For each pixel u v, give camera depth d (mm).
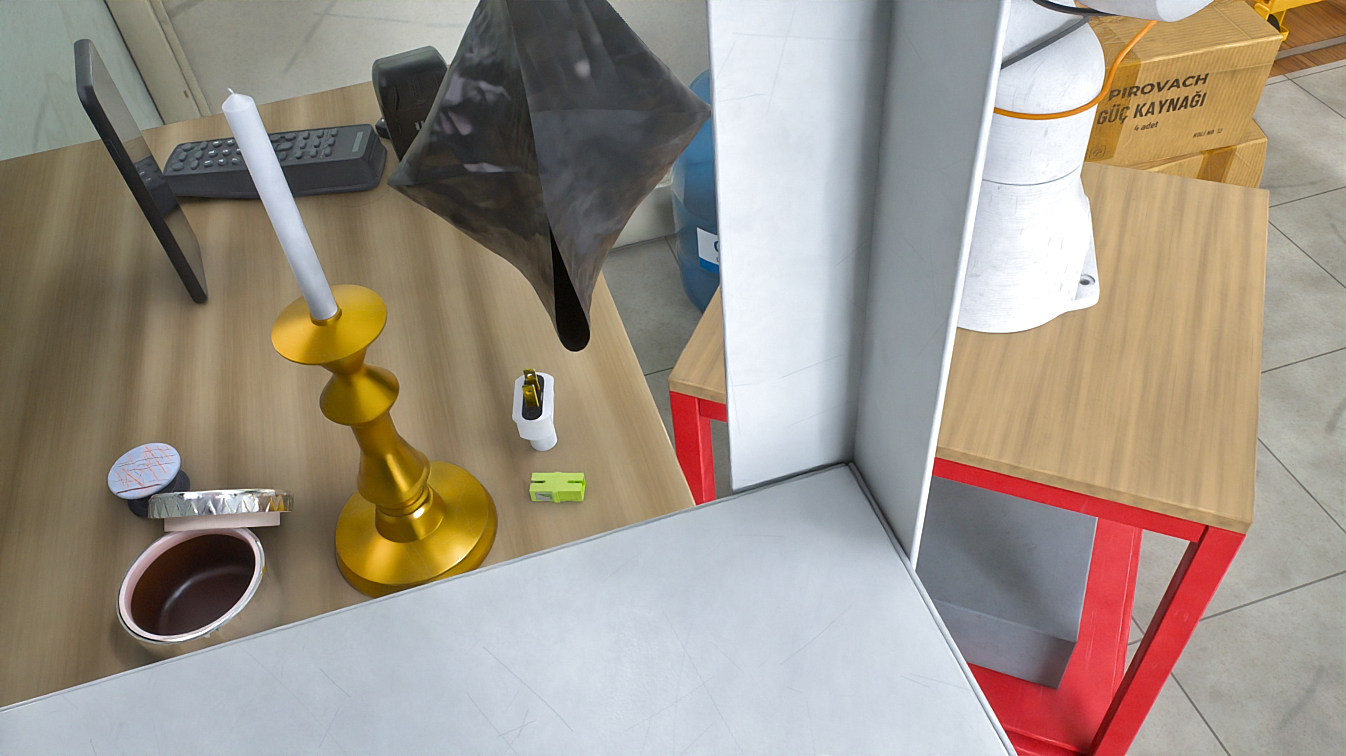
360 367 482
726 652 253
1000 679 1128
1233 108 1435
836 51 201
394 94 747
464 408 642
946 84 185
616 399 639
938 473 839
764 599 263
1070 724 1089
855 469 291
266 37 1490
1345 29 2244
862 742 236
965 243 196
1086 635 1157
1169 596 847
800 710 242
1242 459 785
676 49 1695
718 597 264
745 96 202
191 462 628
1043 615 1065
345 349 452
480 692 251
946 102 187
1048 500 813
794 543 273
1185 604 835
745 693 246
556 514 582
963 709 239
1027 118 756
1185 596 828
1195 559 795
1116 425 815
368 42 1539
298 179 799
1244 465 781
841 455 292
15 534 599
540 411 584
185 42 1462
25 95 1016
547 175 490
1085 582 1087
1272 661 1280
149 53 1432
